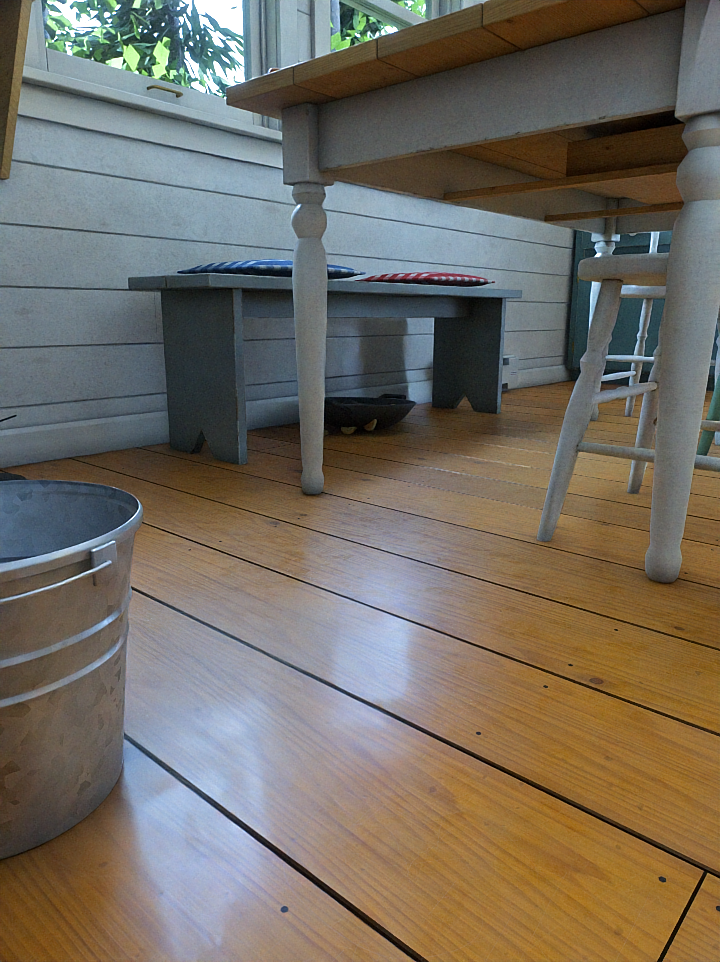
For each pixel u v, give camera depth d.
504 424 2.341
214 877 0.461
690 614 0.868
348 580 0.973
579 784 0.554
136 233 1.829
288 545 1.117
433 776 0.563
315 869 0.469
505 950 0.410
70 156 1.672
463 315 2.565
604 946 0.413
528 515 1.290
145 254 1.857
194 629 0.821
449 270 2.890
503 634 0.812
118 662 0.524
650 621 0.848
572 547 1.115
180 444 1.856
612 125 1.372
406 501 1.381
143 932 0.420
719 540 1.154
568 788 0.549
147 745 0.602
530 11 0.858
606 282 1.048
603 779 0.560
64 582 0.429
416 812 0.523
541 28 0.906
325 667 0.734
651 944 0.414
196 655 0.759
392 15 2.497
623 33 0.888
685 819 0.516
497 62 1.007
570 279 3.716
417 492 1.451
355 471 1.644
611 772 0.569
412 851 0.485
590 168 1.383
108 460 1.746
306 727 0.629
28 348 1.671
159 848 0.486
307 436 1.394
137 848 0.486
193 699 0.673
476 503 1.369
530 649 0.776
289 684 0.701
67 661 0.465
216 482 1.526
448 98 1.069
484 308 2.542
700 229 0.850
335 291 1.831
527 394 3.209
